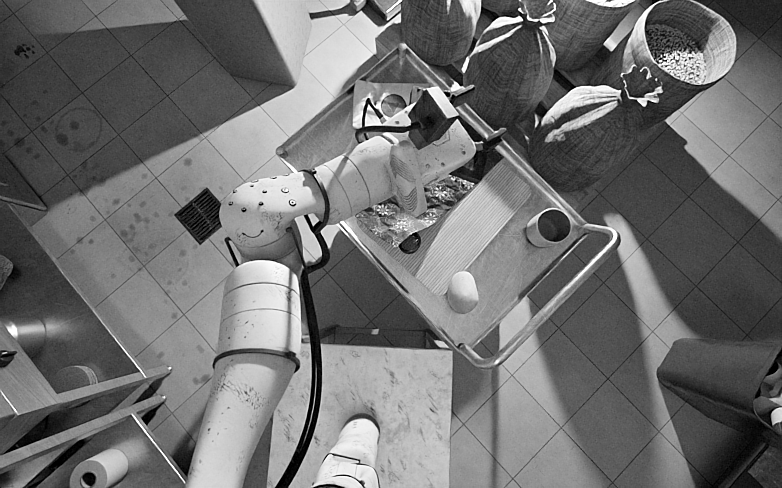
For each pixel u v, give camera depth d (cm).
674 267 170.0
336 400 89.8
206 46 186.0
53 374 144.8
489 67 135.8
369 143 43.6
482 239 90.2
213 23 145.2
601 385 162.2
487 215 91.1
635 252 171.0
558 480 156.5
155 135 179.0
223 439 26.0
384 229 89.0
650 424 159.9
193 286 168.3
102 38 186.6
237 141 178.6
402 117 46.1
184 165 176.8
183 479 135.8
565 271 169.6
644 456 158.0
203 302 167.3
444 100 39.6
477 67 141.5
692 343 152.8
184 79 183.4
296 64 175.9
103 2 189.6
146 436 137.7
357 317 166.4
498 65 133.1
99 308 166.8
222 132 179.3
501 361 73.8
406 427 88.9
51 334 147.0
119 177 175.9
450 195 91.7
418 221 89.1
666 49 139.3
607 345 164.8
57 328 147.4
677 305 167.4
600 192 175.2
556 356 164.0
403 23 154.9
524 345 164.7
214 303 167.2
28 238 152.7
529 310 167.0
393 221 89.9
